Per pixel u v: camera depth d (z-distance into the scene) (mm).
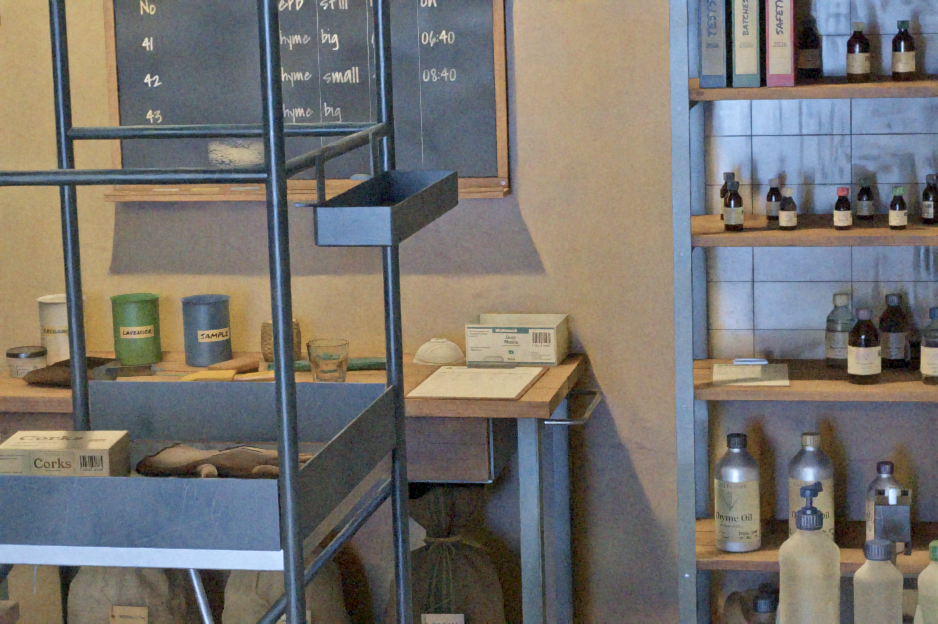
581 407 4808
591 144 4709
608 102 4687
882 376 4497
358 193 3019
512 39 4703
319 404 3353
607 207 4725
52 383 4621
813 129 4617
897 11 4546
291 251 4871
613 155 4704
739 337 4718
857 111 4594
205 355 4753
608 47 4668
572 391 4682
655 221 4711
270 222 2705
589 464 4826
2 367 5044
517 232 4770
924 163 4586
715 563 4483
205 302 4731
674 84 4334
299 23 4766
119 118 4873
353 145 3038
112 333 4980
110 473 3107
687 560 4487
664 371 4761
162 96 4850
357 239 2793
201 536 2799
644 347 4760
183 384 3388
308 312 4887
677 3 4306
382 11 3226
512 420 4621
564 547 4829
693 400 4431
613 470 4818
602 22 4662
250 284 4901
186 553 2823
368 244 2791
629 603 4861
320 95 4784
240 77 4810
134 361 4802
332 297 4871
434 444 4409
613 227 4730
